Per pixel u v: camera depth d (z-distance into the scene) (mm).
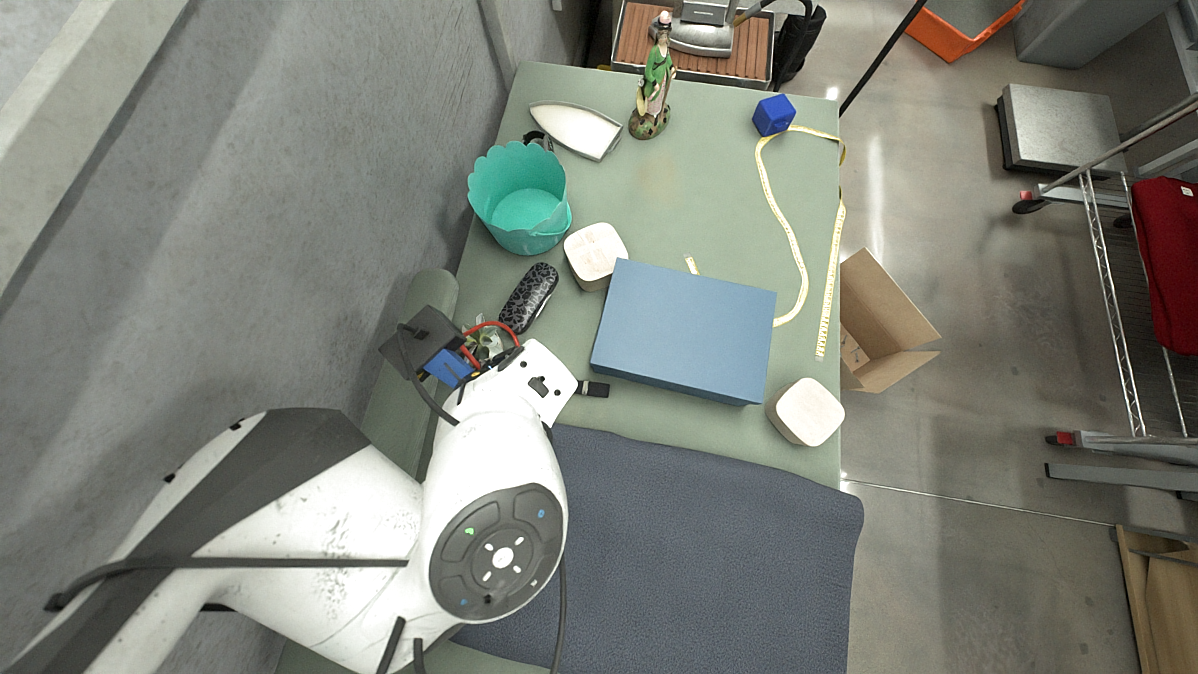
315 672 452
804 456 673
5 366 253
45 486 280
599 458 636
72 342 282
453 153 785
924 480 1410
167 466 357
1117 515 1379
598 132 860
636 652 567
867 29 2022
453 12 705
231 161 370
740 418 691
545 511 200
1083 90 1911
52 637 129
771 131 841
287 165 429
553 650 555
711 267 772
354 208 538
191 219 345
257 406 438
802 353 724
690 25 893
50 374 274
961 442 1448
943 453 1437
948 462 1428
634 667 559
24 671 121
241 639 466
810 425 634
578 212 807
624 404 697
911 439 1450
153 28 268
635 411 694
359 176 538
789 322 741
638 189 822
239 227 388
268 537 176
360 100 518
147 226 315
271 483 180
